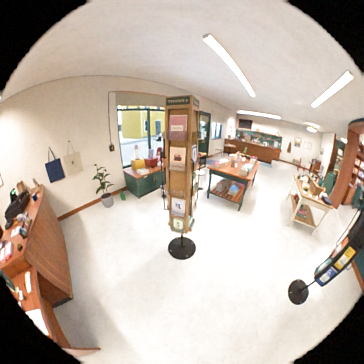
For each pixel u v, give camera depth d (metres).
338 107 0.889
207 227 1.975
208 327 0.629
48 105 0.881
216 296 0.962
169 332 0.574
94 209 2.173
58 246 0.889
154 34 0.692
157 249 1.551
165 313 0.775
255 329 0.493
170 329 0.608
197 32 0.692
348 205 1.957
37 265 0.328
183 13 0.359
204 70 1.858
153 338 0.483
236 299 0.894
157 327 0.612
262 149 5.814
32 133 0.800
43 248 0.542
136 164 2.645
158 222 2.046
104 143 2.178
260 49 0.764
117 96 1.946
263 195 2.905
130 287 0.993
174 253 1.485
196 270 1.286
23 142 0.669
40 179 1.172
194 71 1.942
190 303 0.899
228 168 2.395
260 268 1.209
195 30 0.654
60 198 1.619
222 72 1.847
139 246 1.562
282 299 0.716
